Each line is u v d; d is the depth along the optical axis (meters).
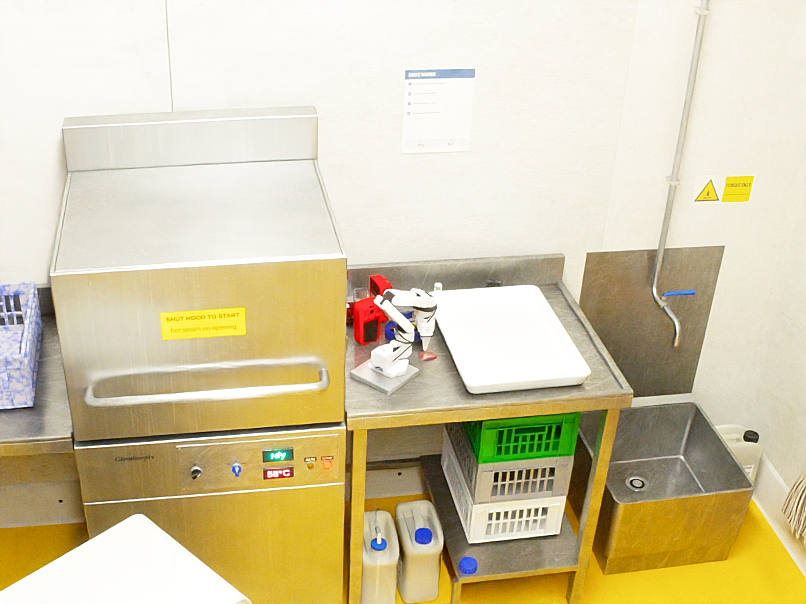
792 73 3.185
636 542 3.417
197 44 2.863
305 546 2.953
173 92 2.926
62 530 3.634
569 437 3.129
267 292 2.497
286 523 2.895
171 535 2.855
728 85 3.176
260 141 2.910
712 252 3.500
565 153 3.220
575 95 3.120
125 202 2.703
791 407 3.590
